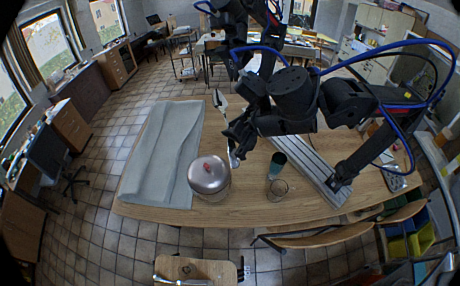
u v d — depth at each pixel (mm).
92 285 561
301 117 203
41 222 678
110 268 740
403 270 347
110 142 1656
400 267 361
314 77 2397
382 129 292
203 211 516
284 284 792
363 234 961
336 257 878
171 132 754
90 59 1945
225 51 312
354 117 196
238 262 926
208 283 432
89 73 1732
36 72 773
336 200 489
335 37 4102
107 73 2172
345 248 915
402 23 1191
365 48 2417
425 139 584
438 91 100
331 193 516
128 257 853
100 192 1204
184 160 649
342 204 513
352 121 212
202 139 734
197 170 455
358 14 2392
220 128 781
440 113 1085
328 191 516
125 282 695
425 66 1191
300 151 640
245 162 654
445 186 342
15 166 452
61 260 576
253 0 280
